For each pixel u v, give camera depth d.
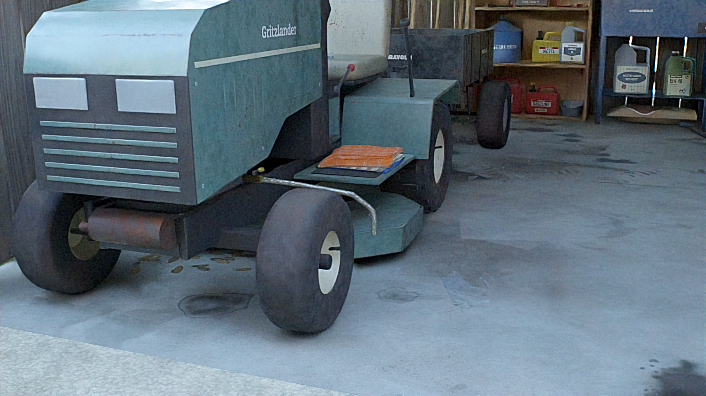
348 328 1.965
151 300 2.163
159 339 1.911
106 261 2.269
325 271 1.981
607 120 5.227
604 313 2.032
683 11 4.682
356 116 2.782
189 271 2.393
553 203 3.129
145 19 1.689
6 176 2.420
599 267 2.380
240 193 2.084
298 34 2.132
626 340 1.868
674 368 1.719
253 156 1.933
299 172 2.440
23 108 2.452
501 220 2.900
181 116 1.643
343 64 2.740
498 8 5.205
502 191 3.334
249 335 1.930
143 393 1.645
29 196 2.065
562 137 4.605
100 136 1.738
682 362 1.748
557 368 1.733
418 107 2.699
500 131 4.088
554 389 1.640
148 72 1.644
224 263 2.462
